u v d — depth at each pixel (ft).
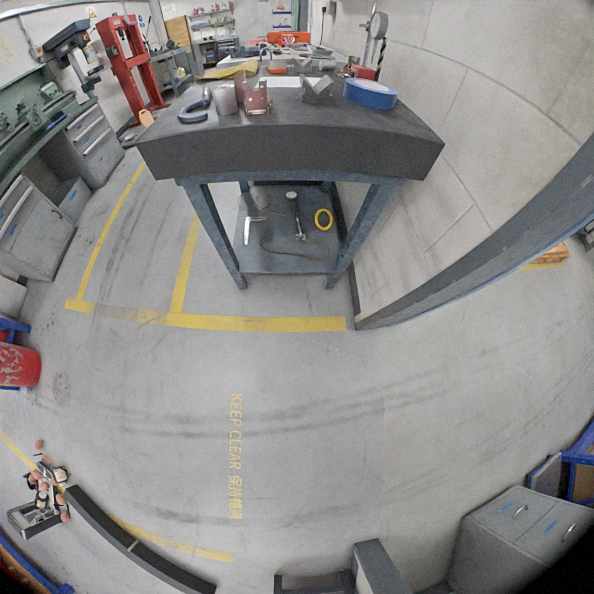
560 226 0.440
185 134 0.926
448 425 2.037
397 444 2.045
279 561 1.046
